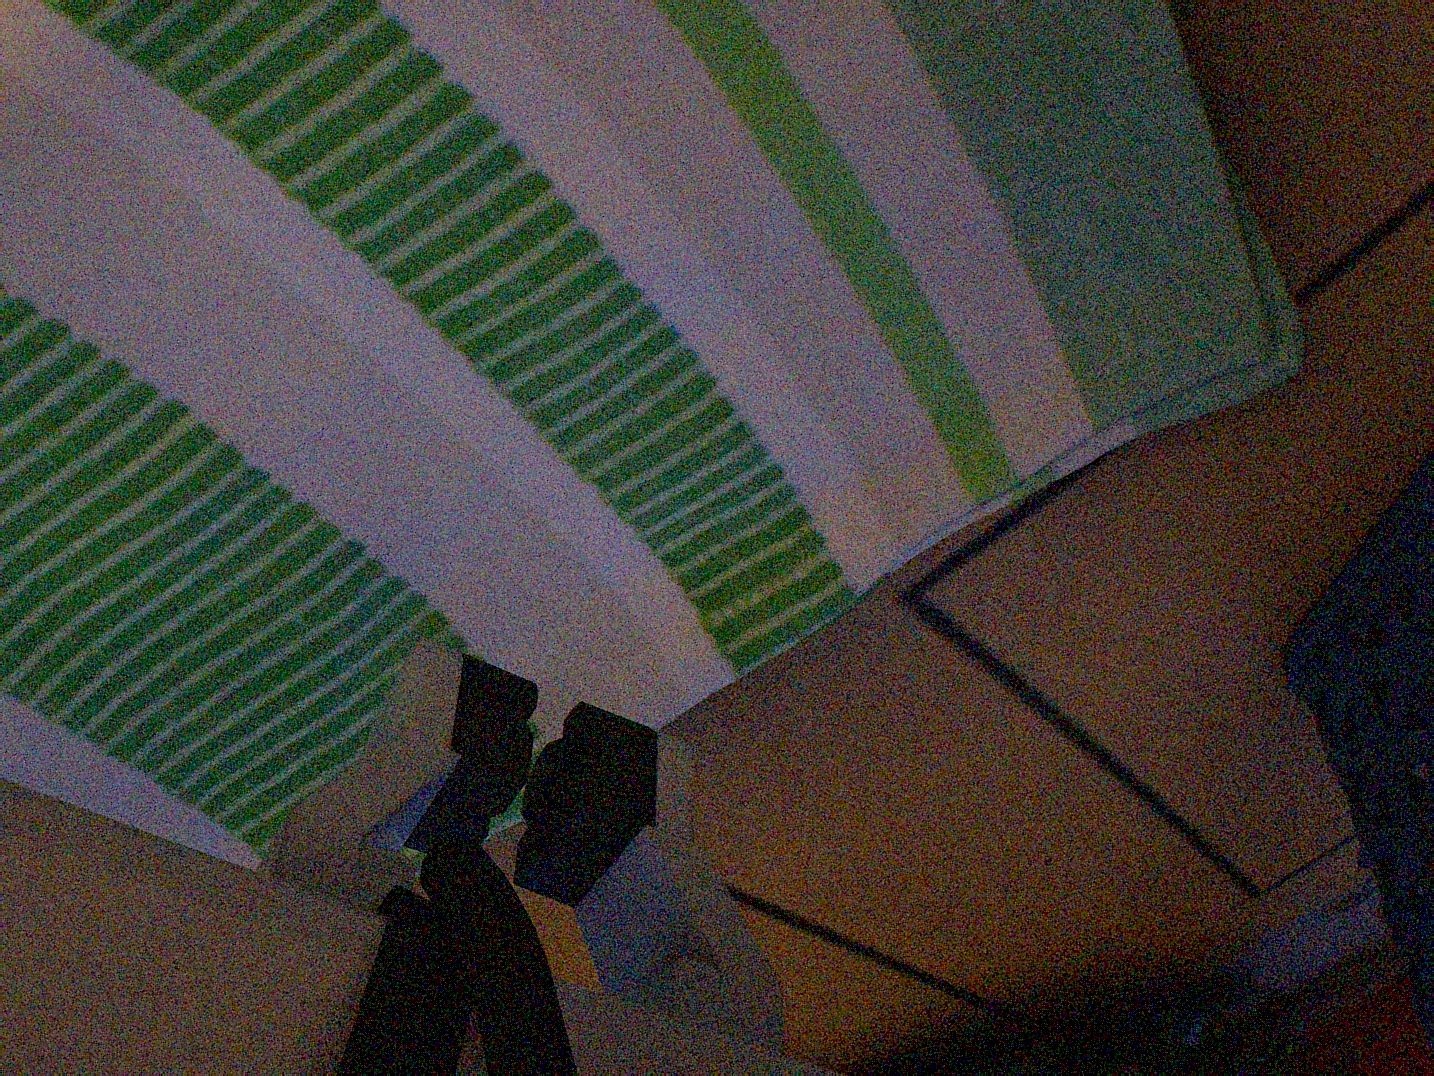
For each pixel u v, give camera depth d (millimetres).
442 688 168
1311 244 195
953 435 214
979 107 167
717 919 156
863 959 382
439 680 168
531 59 166
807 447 217
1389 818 268
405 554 235
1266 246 175
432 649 171
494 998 121
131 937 126
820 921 362
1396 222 189
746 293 196
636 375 206
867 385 208
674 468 219
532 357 201
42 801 133
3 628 234
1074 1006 428
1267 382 193
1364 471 237
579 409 210
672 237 186
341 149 174
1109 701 294
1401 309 204
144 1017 122
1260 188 187
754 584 236
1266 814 342
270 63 165
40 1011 119
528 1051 116
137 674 246
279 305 194
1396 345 211
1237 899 381
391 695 180
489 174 178
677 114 172
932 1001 410
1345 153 180
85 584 231
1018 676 285
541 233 185
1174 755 314
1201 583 263
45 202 178
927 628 270
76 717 249
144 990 123
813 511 227
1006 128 169
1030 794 322
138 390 205
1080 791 323
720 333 201
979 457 215
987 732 300
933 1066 452
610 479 220
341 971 129
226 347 201
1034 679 286
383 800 154
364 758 157
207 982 125
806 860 337
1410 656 239
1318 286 202
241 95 169
